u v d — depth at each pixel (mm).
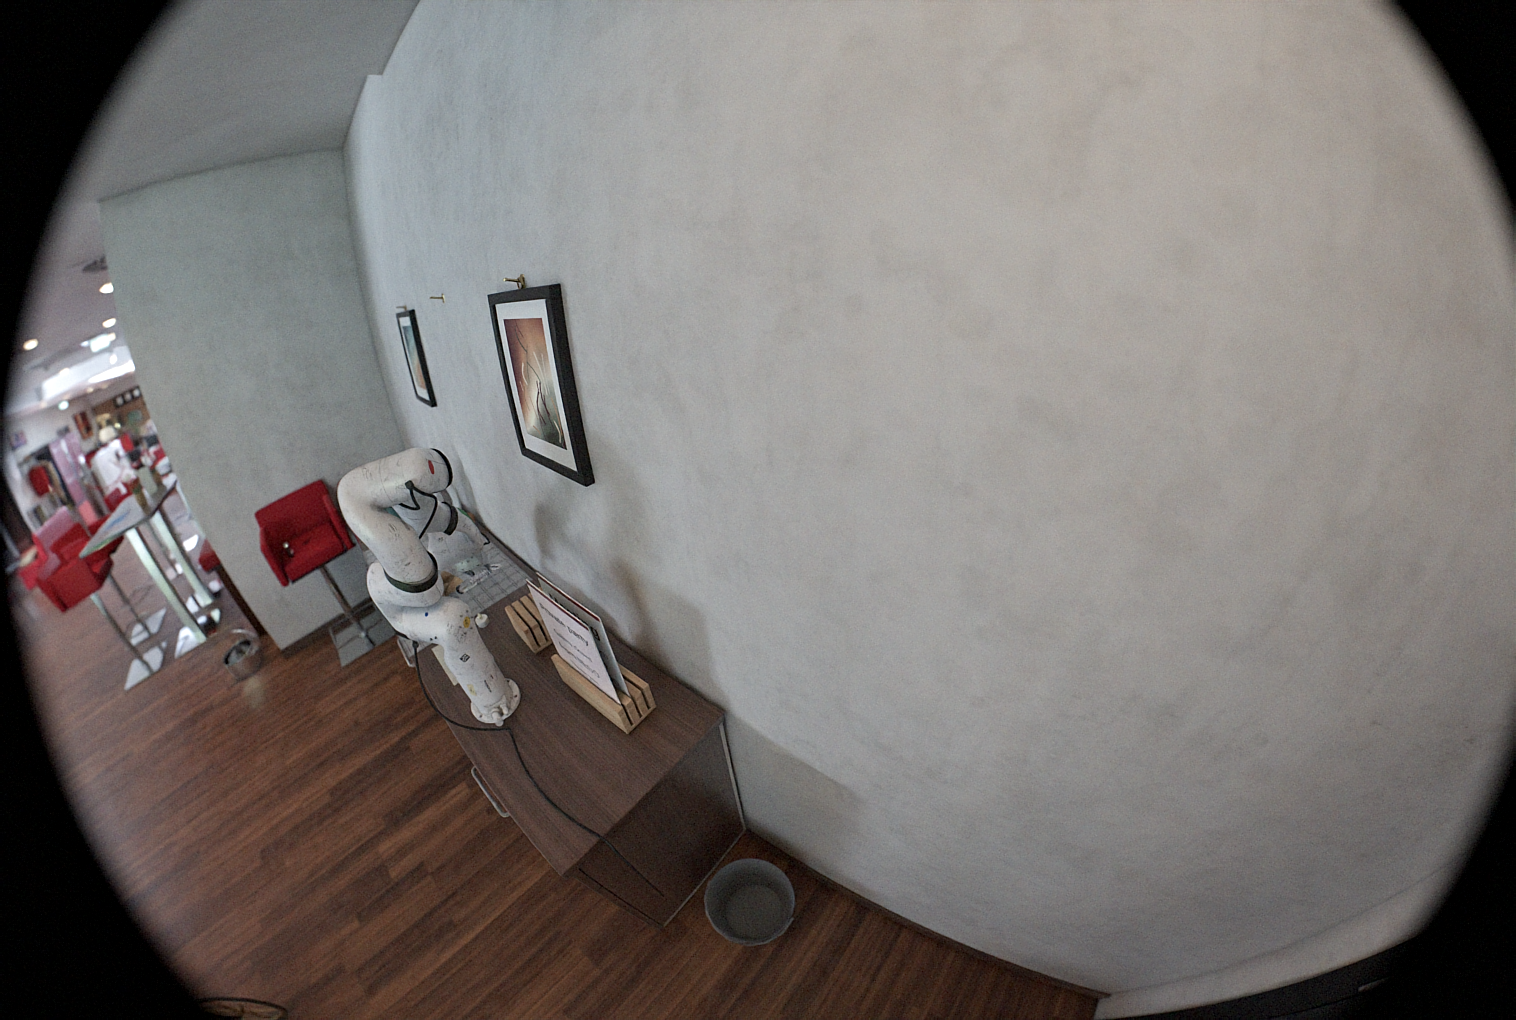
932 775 591
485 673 758
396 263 1145
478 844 1137
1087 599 355
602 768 727
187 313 948
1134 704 357
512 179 579
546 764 718
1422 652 143
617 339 580
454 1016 584
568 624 726
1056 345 294
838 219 348
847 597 532
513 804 631
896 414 399
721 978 861
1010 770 495
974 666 463
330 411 1773
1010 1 188
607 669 795
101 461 2732
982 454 366
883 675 555
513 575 1233
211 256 970
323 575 1701
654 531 726
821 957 923
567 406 690
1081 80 196
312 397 1663
